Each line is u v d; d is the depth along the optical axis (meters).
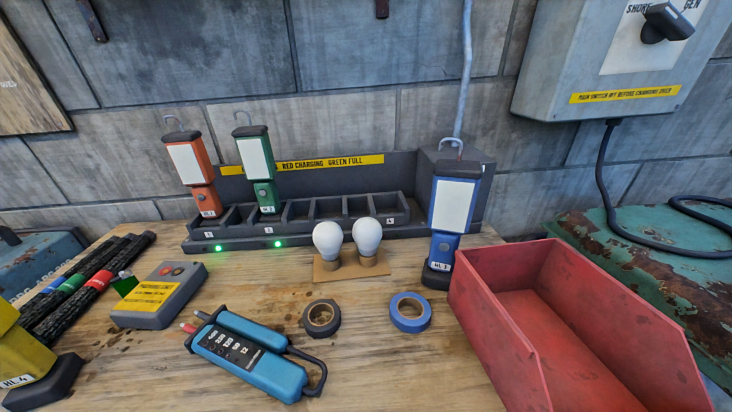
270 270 0.504
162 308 0.396
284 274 0.492
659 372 0.257
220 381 0.330
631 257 0.416
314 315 0.407
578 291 0.336
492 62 0.536
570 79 0.440
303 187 0.634
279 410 0.298
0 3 0.462
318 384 0.304
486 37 0.512
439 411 0.286
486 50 0.524
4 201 0.673
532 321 0.368
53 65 0.515
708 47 0.421
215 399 0.313
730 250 0.392
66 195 0.675
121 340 0.392
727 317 0.315
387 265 0.488
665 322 0.248
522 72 0.530
